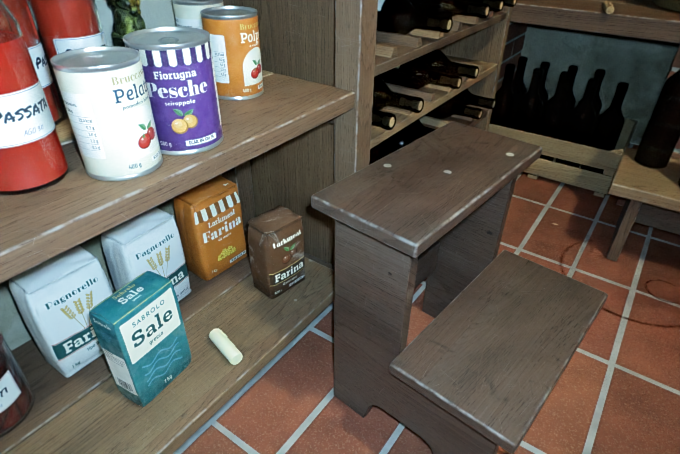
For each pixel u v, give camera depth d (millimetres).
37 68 535
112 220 438
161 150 515
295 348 940
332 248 997
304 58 811
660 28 1141
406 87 1093
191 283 885
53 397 676
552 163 1493
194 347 757
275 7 797
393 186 630
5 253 370
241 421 805
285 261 822
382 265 612
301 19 778
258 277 839
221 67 640
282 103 657
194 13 695
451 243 897
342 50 687
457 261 906
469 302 752
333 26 749
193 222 812
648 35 1161
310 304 844
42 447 614
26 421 644
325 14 747
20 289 629
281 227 786
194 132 506
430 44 947
